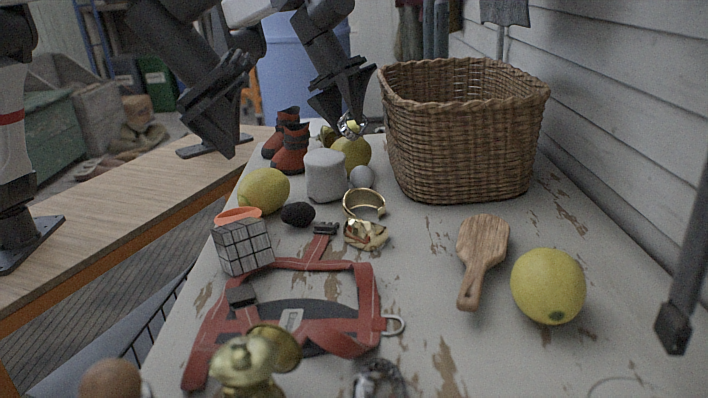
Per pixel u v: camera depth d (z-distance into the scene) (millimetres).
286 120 984
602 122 718
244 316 535
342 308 548
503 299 548
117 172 1161
